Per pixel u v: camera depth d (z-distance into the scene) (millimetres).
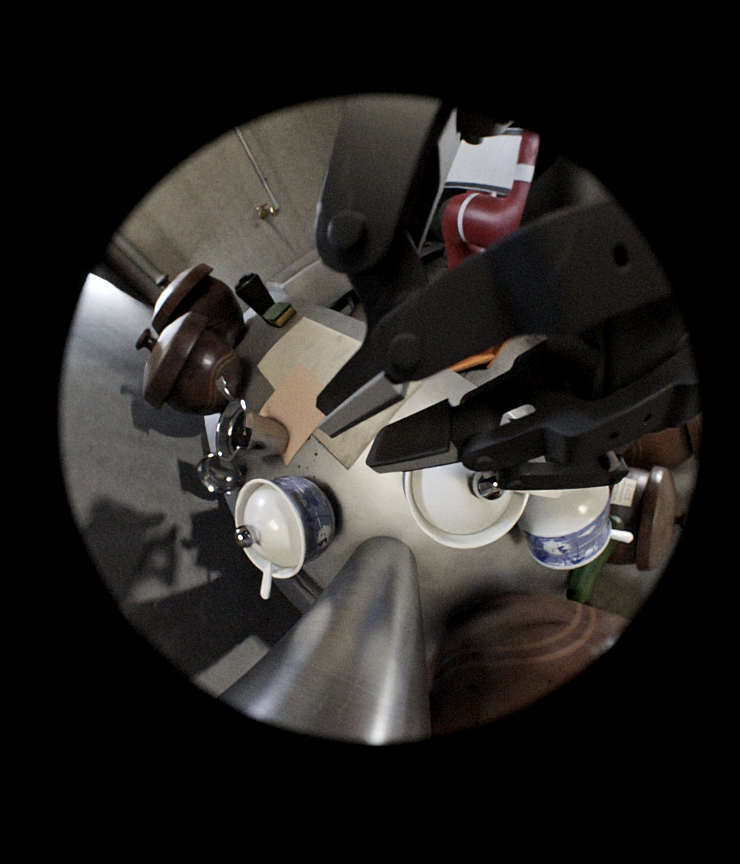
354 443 195
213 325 244
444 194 802
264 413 241
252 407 256
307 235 658
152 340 87
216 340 184
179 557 74
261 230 438
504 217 105
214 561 121
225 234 308
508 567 113
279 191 286
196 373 154
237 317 309
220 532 174
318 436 209
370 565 96
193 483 190
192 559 91
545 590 79
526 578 99
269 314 307
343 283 827
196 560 95
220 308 239
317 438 208
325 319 290
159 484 113
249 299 289
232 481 210
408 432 56
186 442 230
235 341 345
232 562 147
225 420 266
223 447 144
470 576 122
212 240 279
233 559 153
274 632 87
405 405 202
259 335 338
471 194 113
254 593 128
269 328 336
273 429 185
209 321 228
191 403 164
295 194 356
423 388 205
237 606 88
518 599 71
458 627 77
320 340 265
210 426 277
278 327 317
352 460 190
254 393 266
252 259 546
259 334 340
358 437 197
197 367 153
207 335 167
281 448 201
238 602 95
